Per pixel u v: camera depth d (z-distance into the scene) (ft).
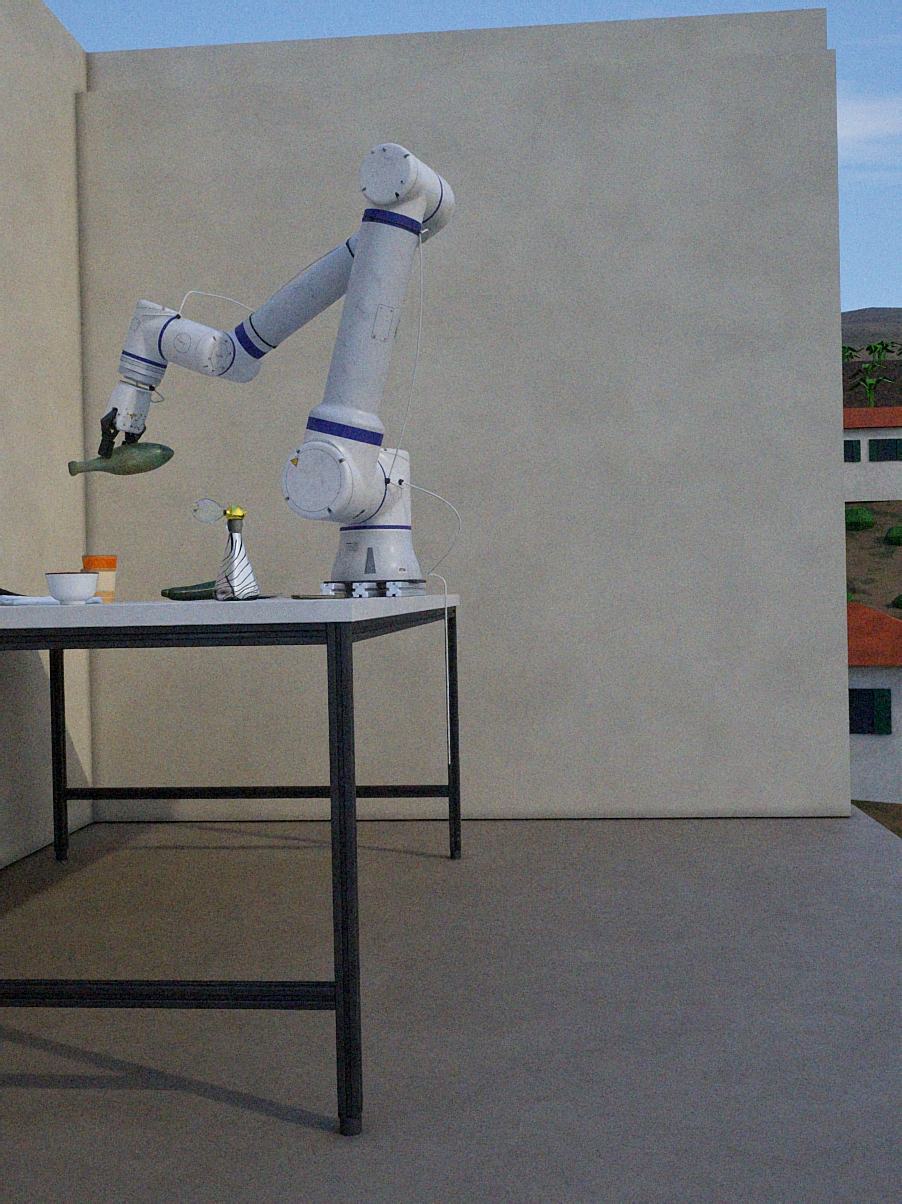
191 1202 5.273
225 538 14.124
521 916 9.780
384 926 9.576
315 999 5.917
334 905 5.879
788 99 13.553
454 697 11.902
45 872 11.750
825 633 13.580
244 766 14.133
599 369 13.754
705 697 13.695
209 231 14.103
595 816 13.809
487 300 13.849
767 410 13.607
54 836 12.287
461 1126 5.963
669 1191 5.275
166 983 6.029
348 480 7.729
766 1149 5.648
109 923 9.847
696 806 13.715
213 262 14.103
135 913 10.142
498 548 13.867
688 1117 6.007
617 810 13.788
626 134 13.702
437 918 9.776
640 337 13.713
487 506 13.873
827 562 13.570
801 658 13.604
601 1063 6.715
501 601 13.871
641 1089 6.355
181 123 14.117
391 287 7.760
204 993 5.942
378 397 7.922
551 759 13.843
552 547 13.817
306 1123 6.036
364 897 10.505
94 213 14.212
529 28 14.170
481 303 13.855
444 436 13.905
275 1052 6.984
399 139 13.912
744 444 13.631
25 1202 5.305
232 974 8.445
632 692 13.760
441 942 9.104
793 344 13.576
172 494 14.170
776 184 13.573
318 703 14.055
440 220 8.131
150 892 10.855
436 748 13.949
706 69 13.623
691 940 9.011
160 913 10.124
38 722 12.815
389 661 13.983
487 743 13.900
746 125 13.593
